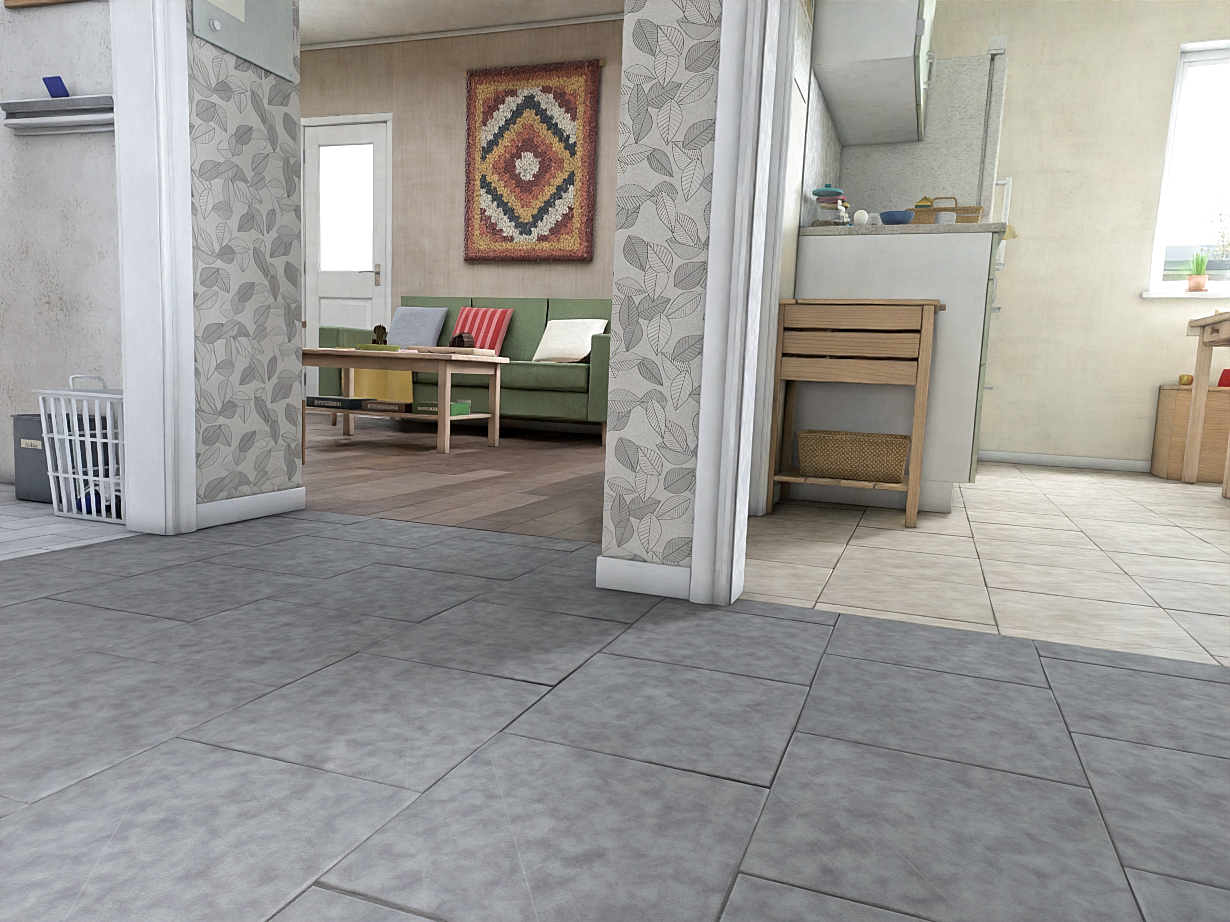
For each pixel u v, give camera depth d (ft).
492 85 17.957
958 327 8.712
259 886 2.152
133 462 6.224
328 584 5.033
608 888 2.194
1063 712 3.545
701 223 4.804
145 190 5.958
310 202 19.992
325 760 2.823
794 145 8.524
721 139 4.667
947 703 3.578
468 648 3.989
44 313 7.891
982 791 2.824
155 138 5.887
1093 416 14.755
